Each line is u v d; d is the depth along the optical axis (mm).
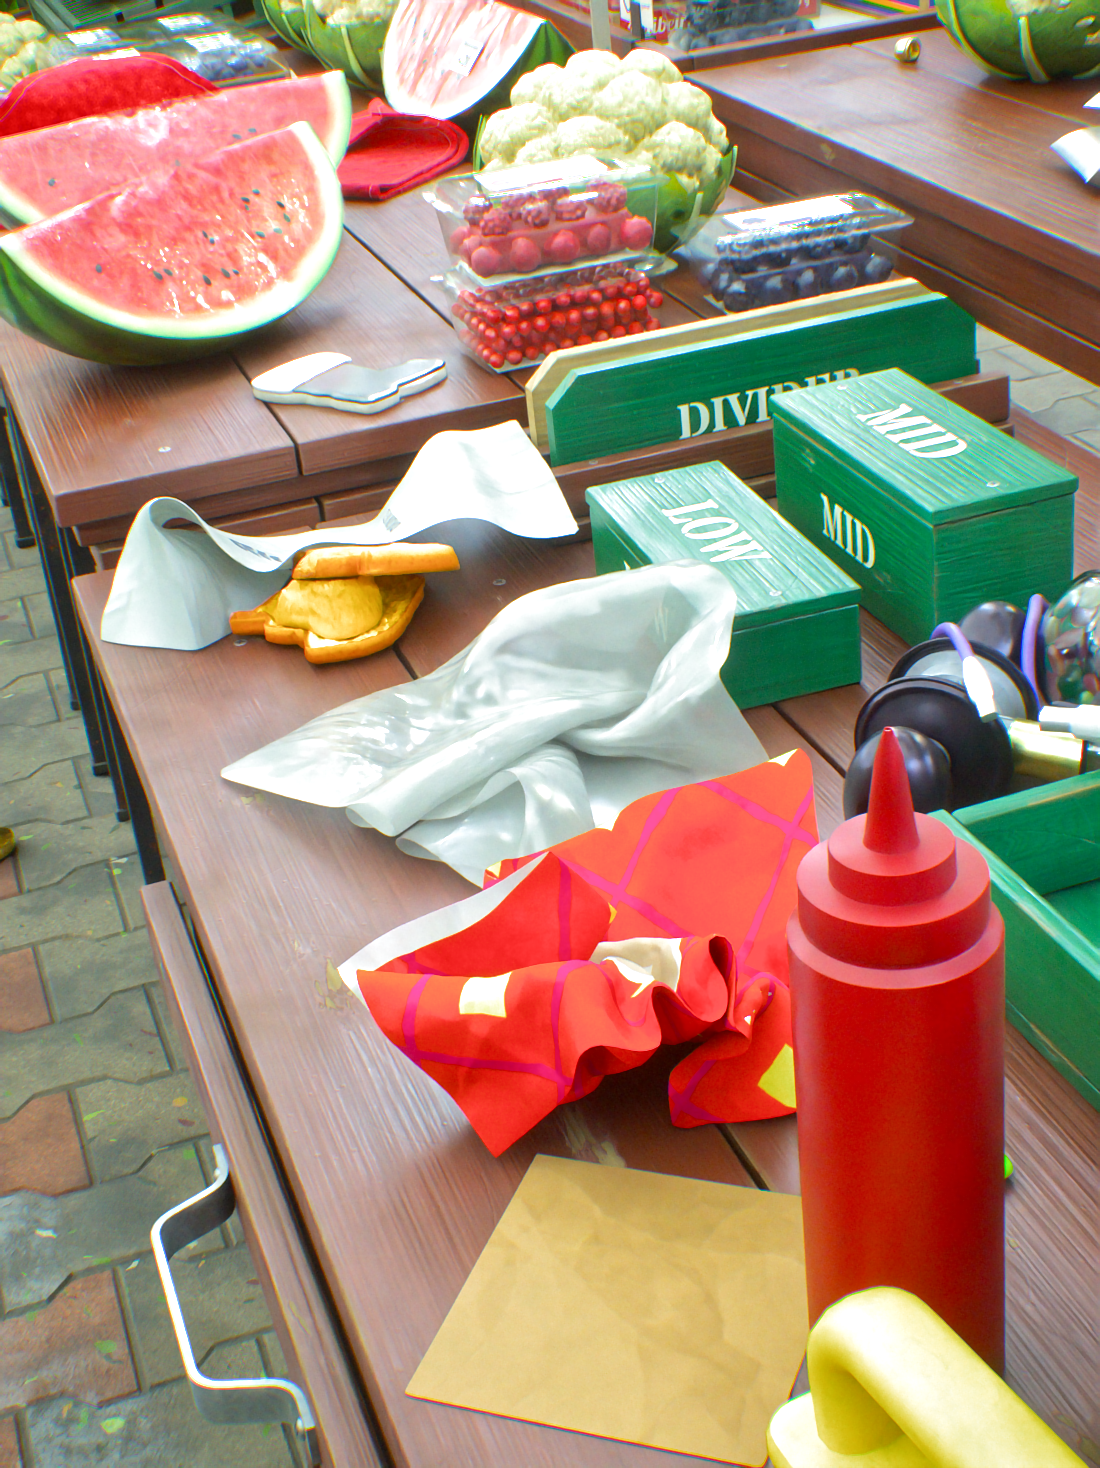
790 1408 568
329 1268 695
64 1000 2274
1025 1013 746
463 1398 631
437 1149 733
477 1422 623
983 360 3717
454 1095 724
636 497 1093
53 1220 1963
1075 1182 687
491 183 1291
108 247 1326
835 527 1077
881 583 1040
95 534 1238
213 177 1406
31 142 1531
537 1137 734
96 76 1991
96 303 1301
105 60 2023
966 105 1542
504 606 1113
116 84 1996
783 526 1042
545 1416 622
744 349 1183
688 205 1420
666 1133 729
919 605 1004
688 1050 768
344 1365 685
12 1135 2079
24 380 1398
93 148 1545
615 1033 677
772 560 1009
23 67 2320
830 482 1069
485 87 1759
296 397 1299
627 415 1177
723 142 1464
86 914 2420
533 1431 618
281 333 1431
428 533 1209
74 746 2787
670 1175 709
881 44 1753
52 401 1354
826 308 1227
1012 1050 749
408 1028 717
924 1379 509
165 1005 2247
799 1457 554
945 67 1656
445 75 1832
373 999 725
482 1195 710
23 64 2321
